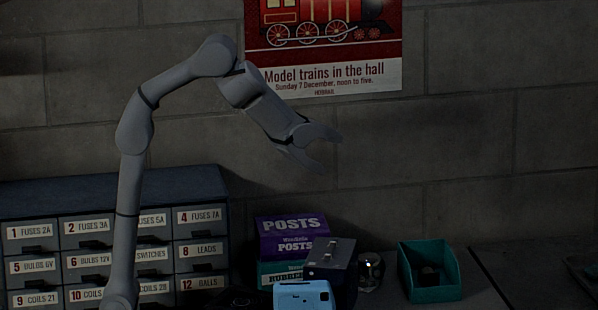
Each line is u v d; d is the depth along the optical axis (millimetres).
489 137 3636
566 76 3621
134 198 3125
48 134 3440
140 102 3048
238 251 3616
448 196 3668
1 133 3419
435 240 3559
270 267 3461
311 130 3097
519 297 3451
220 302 3317
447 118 3601
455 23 3527
